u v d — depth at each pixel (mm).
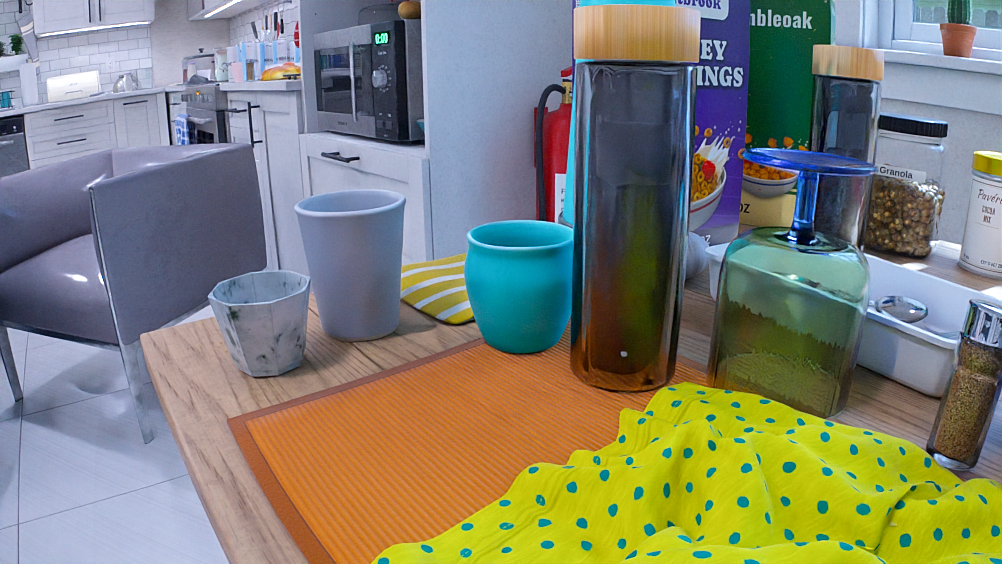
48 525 1237
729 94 634
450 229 1409
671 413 344
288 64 2181
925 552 220
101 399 1819
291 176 2047
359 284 448
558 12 1432
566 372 413
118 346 1523
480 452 329
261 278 446
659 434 312
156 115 3859
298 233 2096
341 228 429
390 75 1452
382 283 458
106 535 1236
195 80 3224
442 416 364
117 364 2055
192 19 4272
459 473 312
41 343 2204
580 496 277
